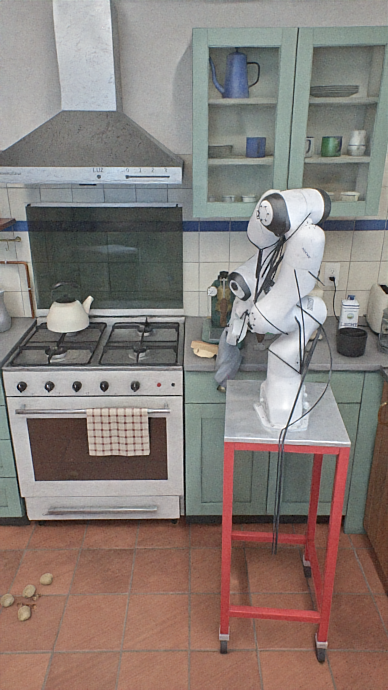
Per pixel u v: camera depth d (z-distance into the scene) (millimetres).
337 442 1573
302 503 2438
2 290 2503
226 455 1622
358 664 1909
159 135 2384
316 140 2368
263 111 2322
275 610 1872
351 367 2150
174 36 2238
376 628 2044
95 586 2224
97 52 2066
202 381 2194
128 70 2285
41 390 2210
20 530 2535
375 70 2197
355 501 2434
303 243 1441
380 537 2195
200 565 2326
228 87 2126
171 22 2219
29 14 2209
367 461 2350
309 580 2252
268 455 2337
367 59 2249
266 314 1565
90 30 2039
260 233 1609
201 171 2130
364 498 2428
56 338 2493
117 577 2267
